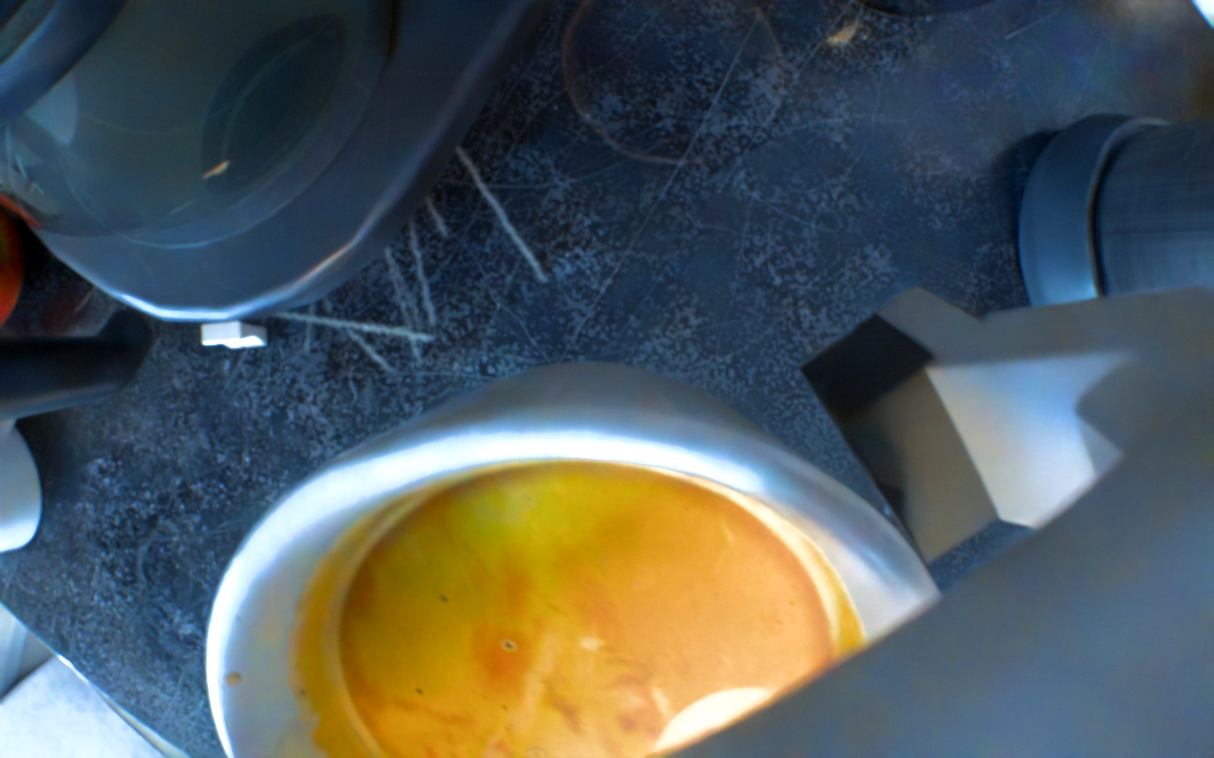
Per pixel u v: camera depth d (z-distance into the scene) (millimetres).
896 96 253
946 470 58
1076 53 255
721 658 65
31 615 253
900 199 258
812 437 266
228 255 205
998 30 252
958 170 258
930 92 254
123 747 1104
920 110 254
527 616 64
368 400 253
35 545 249
